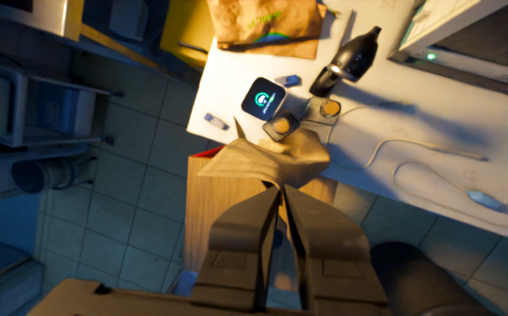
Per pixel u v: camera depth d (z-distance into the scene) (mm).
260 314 54
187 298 59
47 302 59
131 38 1079
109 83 1420
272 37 388
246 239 68
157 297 61
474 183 411
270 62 418
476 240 1288
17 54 1146
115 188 1590
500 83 358
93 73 1422
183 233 1587
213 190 623
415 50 345
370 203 1335
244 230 70
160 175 1511
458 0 253
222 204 628
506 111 378
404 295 1022
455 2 258
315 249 63
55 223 1749
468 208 422
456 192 419
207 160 606
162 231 1610
